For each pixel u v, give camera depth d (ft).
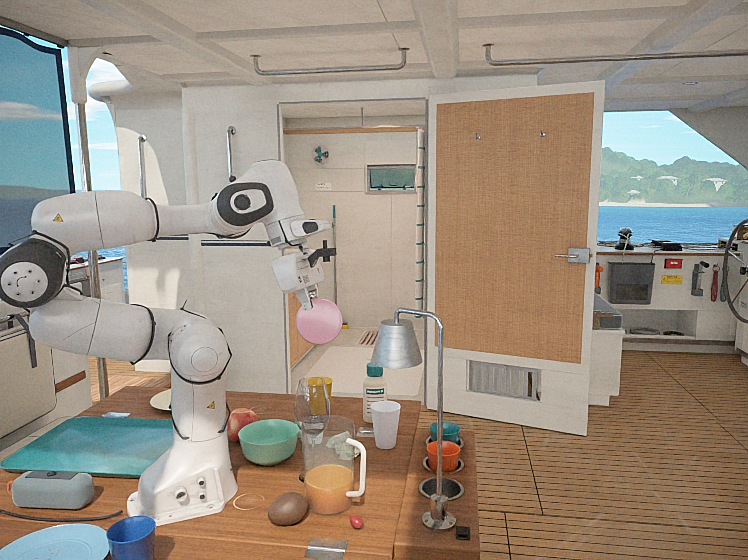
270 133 11.571
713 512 7.972
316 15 7.201
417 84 10.966
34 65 7.773
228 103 11.614
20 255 3.092
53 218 3.266
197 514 3.731
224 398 3.917
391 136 17.512
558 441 10.224
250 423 4.649
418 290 16.069
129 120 13.357
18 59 7.309
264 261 12.015
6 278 3.052
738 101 15.098
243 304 12.241
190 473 3.764
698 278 14.873
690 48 9.138
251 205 3.694
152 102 13.159
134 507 3.796
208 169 11.899
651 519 7.819
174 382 3.685
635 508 8.088
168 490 3.710
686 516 7.882
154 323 3.662
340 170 17.923
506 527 7.694
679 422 10.991
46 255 3.165
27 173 7.477
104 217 3.350
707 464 9.337
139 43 8.172
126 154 13.500
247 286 12.163
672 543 7.293
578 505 8.177
